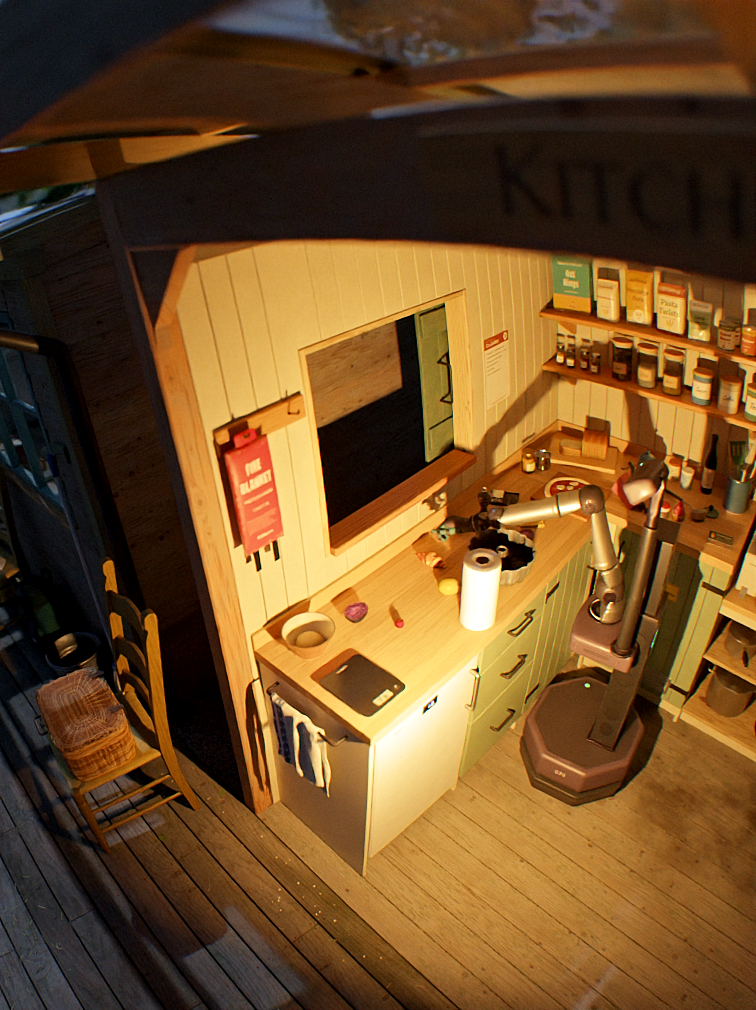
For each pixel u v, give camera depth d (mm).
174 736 2939
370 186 728
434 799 2084
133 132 1510
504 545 2027
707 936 1204
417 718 1721
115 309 2249
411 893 1895
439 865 1954
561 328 2408
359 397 2989
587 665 2464
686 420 1970
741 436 1731
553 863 1754
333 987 1686
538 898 1665
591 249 498
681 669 1889
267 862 2215
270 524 1791
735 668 1649
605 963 1335
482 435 2320
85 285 2162
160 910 2141
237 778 2627
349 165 737
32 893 2324
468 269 1974
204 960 1907
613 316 2004
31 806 2751
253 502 1732
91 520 2534
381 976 1653
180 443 1629
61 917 2195
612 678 1725
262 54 818
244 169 921
